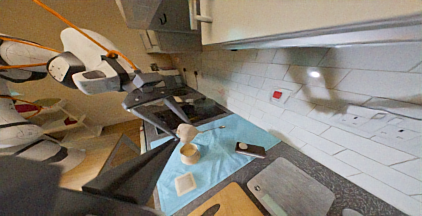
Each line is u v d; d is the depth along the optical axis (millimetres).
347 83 279
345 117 300
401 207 286
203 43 241
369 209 289
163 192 328
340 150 347
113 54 202
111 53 190
